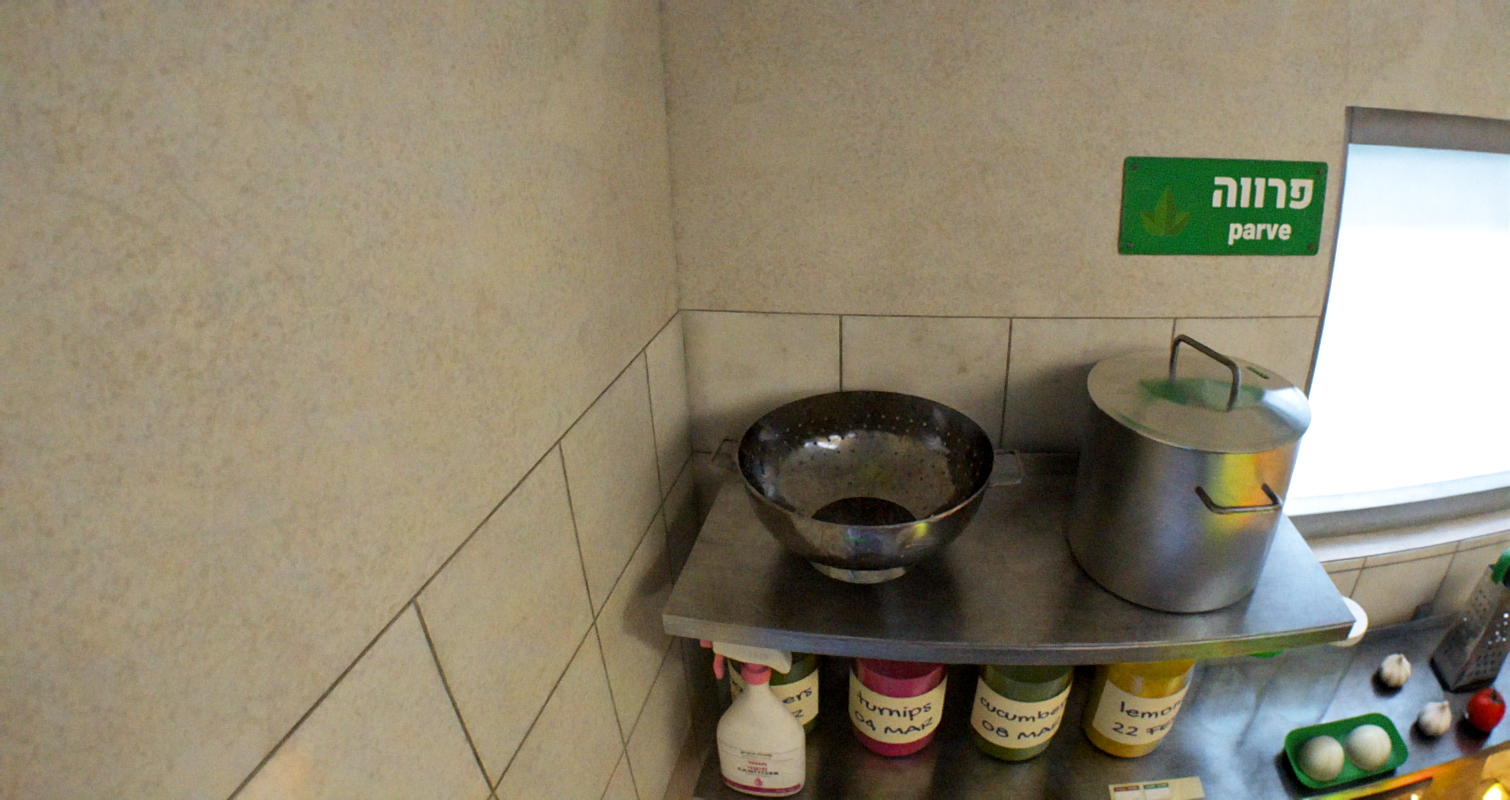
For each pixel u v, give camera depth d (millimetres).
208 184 237
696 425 885
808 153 771
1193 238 696
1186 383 574
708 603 615
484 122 443
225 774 202
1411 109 598
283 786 231
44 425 159
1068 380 767
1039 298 753
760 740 678
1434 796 745
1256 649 484
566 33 552
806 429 782
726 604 613
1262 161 658
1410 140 651
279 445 272
